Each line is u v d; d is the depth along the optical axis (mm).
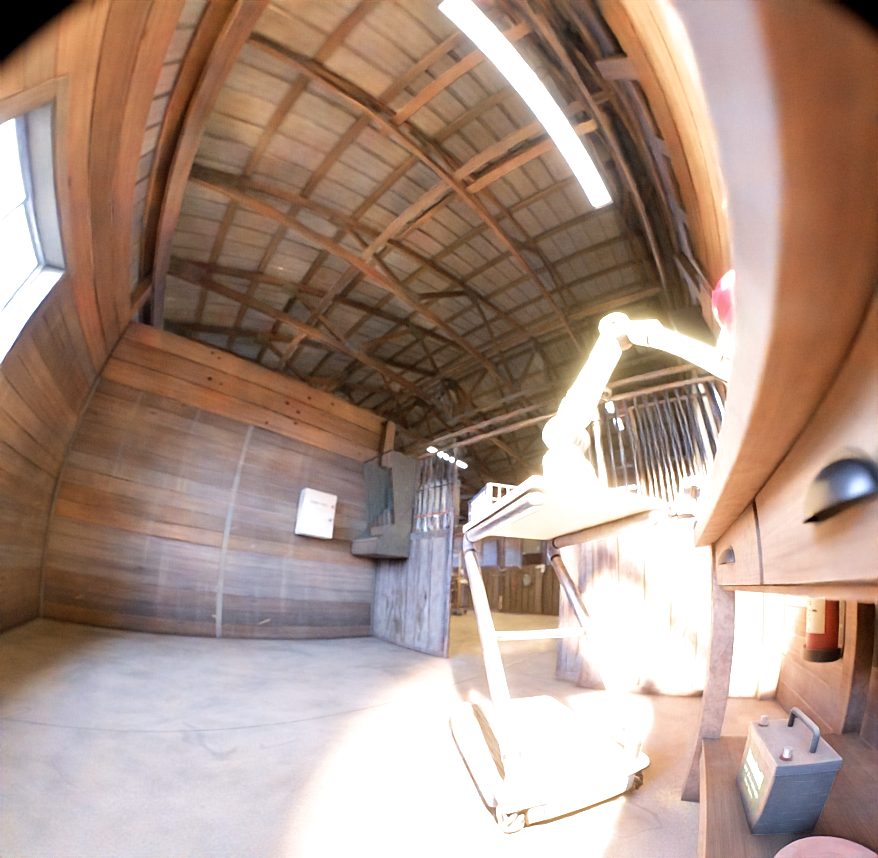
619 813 529
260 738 821
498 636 934
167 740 564
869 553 63
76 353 745
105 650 927
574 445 794
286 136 795
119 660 914
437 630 2693
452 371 3937
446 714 1356
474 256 2938
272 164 1013
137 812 235
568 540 1219
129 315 1211
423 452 10205
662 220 1501
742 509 344
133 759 389
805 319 56
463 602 8464
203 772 508
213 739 697
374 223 2132
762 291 63
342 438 3258
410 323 4260
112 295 824
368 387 6440
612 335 713
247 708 1025
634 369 5254
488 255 2933
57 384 669
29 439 543
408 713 1333
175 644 1518
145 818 235
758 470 212
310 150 1015
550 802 538
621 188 1616
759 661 1046
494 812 612
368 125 922
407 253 2586
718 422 1428
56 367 596
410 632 2927
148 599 1572
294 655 2064
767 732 287
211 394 2072
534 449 8668
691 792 490
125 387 1388
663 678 1414
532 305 4191
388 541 2941
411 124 961
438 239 2559
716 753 440
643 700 1366
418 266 3009
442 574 2780
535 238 2585
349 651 2489
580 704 1443
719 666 571
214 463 2133
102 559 1282
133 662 978
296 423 2808
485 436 2744
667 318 2525
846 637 343
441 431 8946
